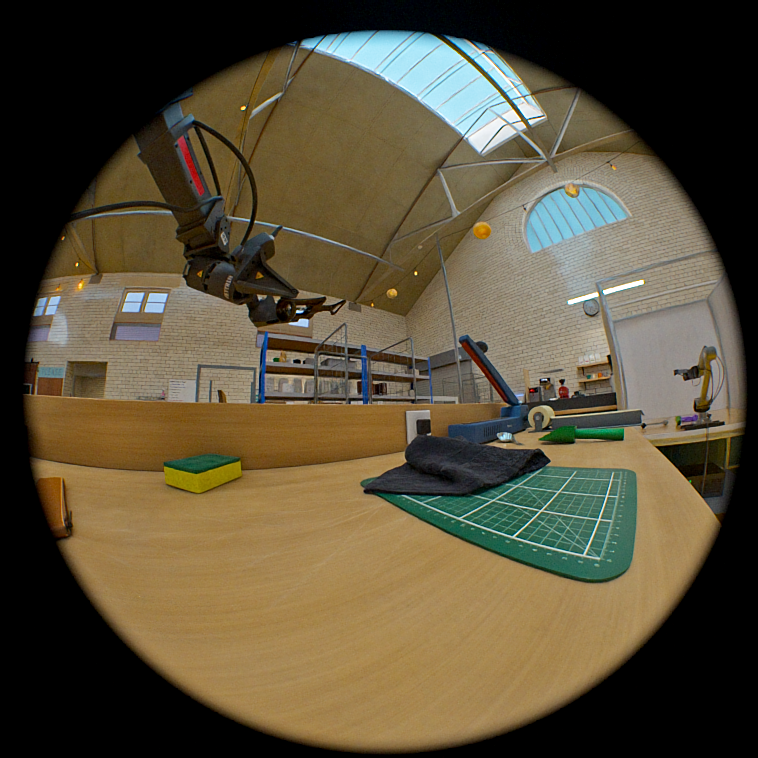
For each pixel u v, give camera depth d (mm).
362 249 5407
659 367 986
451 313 3753
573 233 3245
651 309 2043
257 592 70
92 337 2147
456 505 181
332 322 6352
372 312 7290
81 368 2097
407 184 4063
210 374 4230
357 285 6386
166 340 3561
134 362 3009
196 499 170
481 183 4240
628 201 1698
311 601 72
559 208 3337
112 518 73
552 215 3572
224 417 319
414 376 2022
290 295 254
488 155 3442
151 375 3297
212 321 4307
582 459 245
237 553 100
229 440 319
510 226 4481
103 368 2616
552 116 1461
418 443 303
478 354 625
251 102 823
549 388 3742
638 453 184
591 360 3185
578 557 69
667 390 915
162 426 248
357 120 2381
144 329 3313
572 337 3598
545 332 4117
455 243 5976
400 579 91
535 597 57
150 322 3280
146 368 3217
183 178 114
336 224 4558
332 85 1473
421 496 215
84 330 1943
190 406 284
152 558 61
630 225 1915
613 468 168
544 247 3982
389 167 3579
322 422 428
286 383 2362
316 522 163
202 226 188
